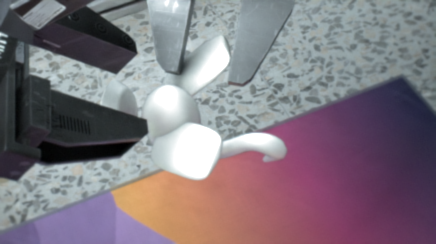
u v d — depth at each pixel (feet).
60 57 2.910
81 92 2.787
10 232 2.389
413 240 2.351
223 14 3.061
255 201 2.455
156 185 2.502
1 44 1.270
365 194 2.467
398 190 2.476
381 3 3.093
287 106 2.728
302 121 2.677
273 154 1.650
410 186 2.486
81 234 2.381
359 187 2.486
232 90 2.784
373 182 2.499
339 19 3.032
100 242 2.361
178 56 1.558
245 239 2.361
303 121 2.677
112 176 2.532
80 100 1.353
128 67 2.869
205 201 2.457
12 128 1.208
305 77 2.823
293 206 2.440
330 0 3.109
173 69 1.554
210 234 2.375
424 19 3.025
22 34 1.280
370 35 2.968
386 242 2.347
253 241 2.356
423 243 2.343
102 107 1.378
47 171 2.549
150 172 2.538
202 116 2.702
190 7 1.591
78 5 1.200
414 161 2.554
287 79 2.817
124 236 2.374
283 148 1.657
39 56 2.915
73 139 1.281
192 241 2.359
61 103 1.318
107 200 2.465
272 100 2.748
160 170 2.543
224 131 2.655
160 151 1.544
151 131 1.571
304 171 2.532
